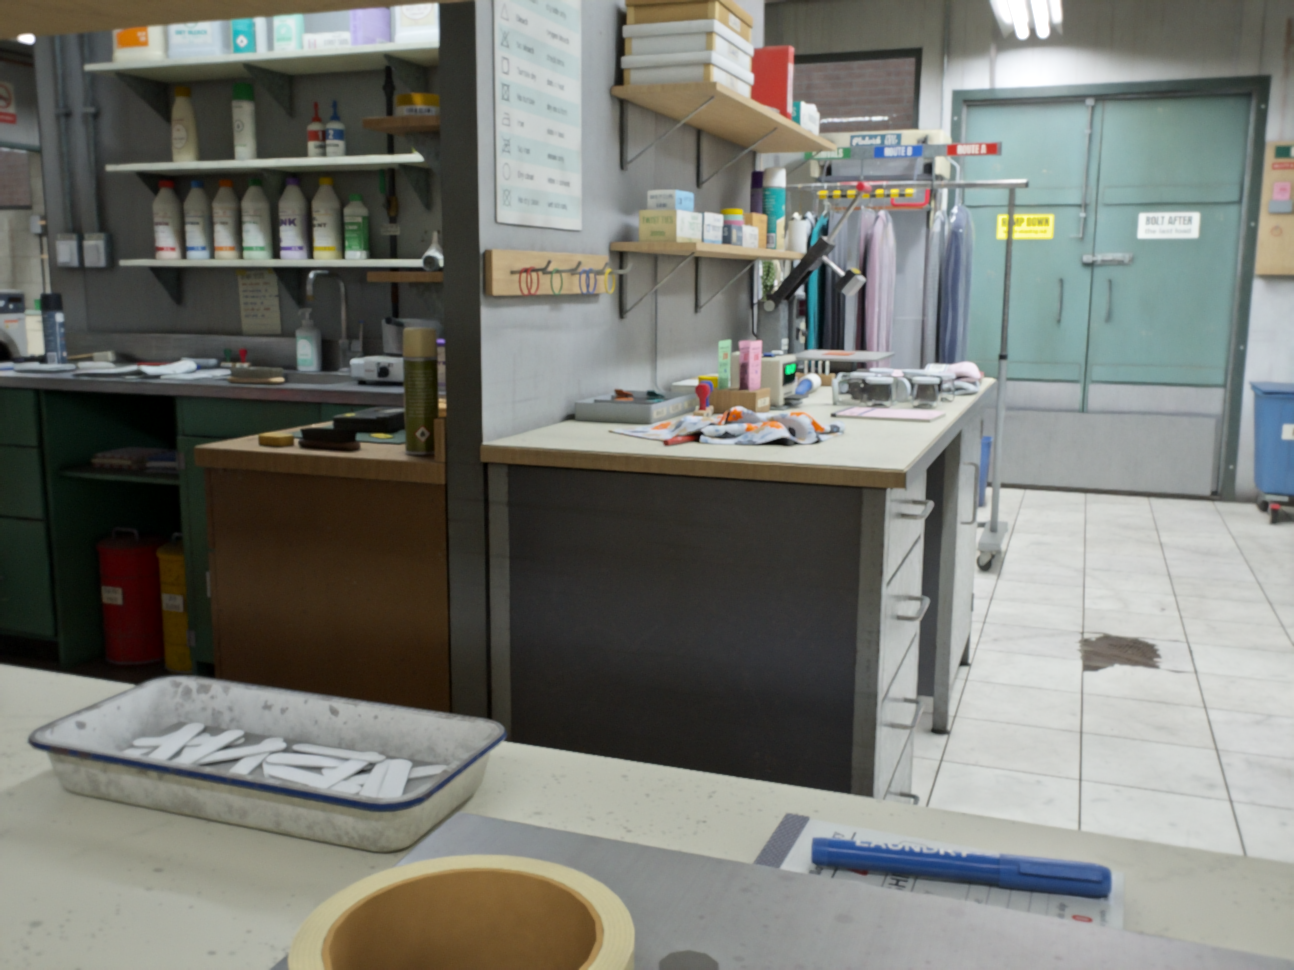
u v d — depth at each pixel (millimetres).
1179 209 6498
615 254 2672
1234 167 6376
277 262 3590
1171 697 3473
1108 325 6711
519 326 2243
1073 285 6742
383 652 2278
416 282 2225
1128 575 4919
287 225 3606
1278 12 6132
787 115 3252
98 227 3992
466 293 2096
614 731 2122
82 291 4085
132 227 3971
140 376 3410
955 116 6745
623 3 2624
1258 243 6312
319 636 2324
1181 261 6533
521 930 391
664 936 440
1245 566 5088
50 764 716
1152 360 6660
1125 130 6530
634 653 2085
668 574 2039
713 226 2855
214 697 754
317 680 2342
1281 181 6227
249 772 671
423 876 386
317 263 3542
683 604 2038
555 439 2181
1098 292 6702
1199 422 6564
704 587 2020
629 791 683
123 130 3923
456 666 2221
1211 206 6442
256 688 747
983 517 6110
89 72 3914
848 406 2788
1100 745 3109
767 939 439
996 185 4895
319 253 3591
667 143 2948
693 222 2708
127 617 3643
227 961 511
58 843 616
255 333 3859
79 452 3642
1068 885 539
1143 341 6661
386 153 3602
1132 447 6703
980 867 548
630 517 2048
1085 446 6788
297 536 2306
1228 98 6337
